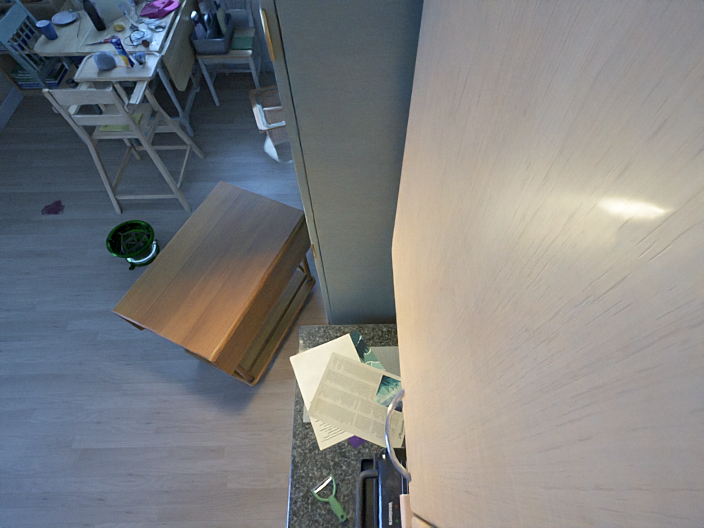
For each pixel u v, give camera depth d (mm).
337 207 797
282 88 555
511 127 187
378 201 782
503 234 200
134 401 2045
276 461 1895
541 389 161
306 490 1050
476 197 244
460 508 299
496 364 214
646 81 100
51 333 2242
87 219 2660
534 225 165
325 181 727
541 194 158
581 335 132
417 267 489
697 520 87
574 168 134
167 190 2787
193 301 1530
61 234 2598
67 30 2516
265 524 1765
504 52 194
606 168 117
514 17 181
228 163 2917
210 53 2858
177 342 1445
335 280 1090
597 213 122
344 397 1169
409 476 593
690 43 87
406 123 612
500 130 201
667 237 94
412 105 504
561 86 141
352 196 767
